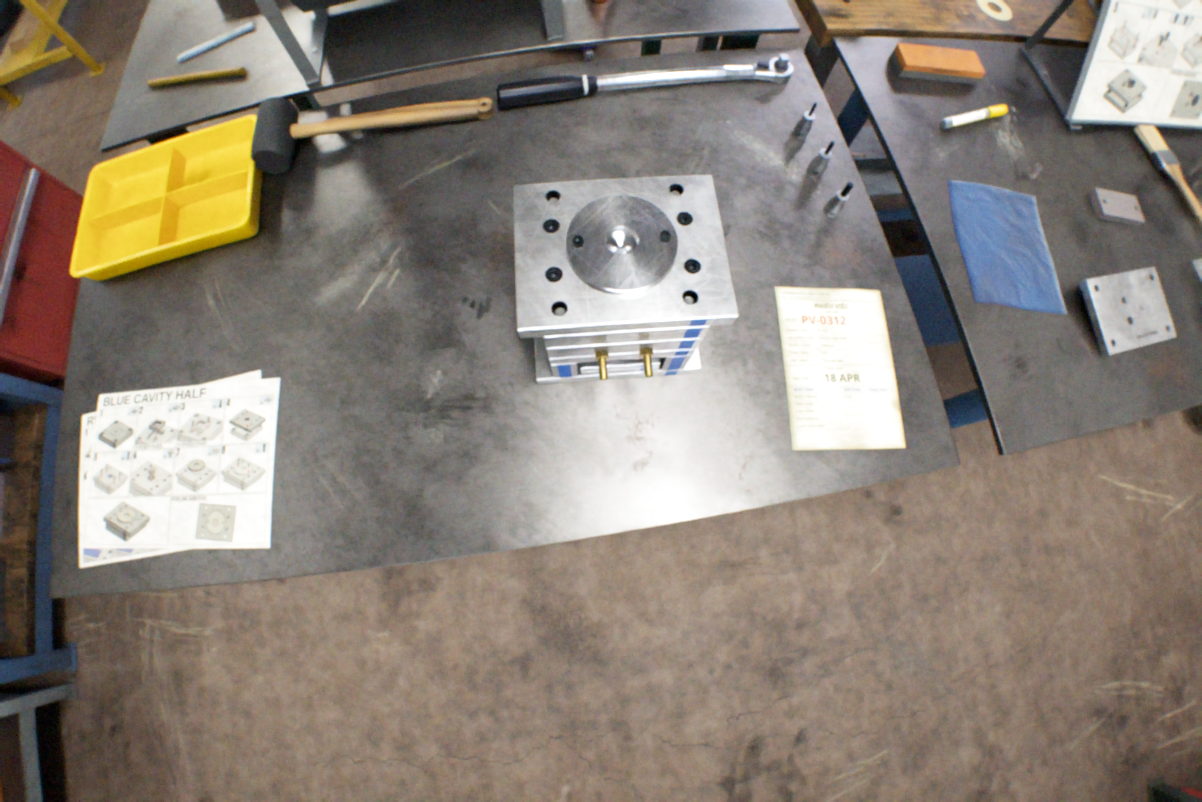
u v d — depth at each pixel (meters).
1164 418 1.353
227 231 0.583
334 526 0.527
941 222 0.599
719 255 0.418
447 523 0.528
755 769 1.138
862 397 0.559
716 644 1.221
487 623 1.239
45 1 1.727
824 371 0.567
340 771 1.138
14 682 1.168
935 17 0.707
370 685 1.197
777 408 0.557
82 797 1.091
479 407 0.560
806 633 1.223
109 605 1.237
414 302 0.594
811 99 0.675
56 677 1.178
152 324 0.593
